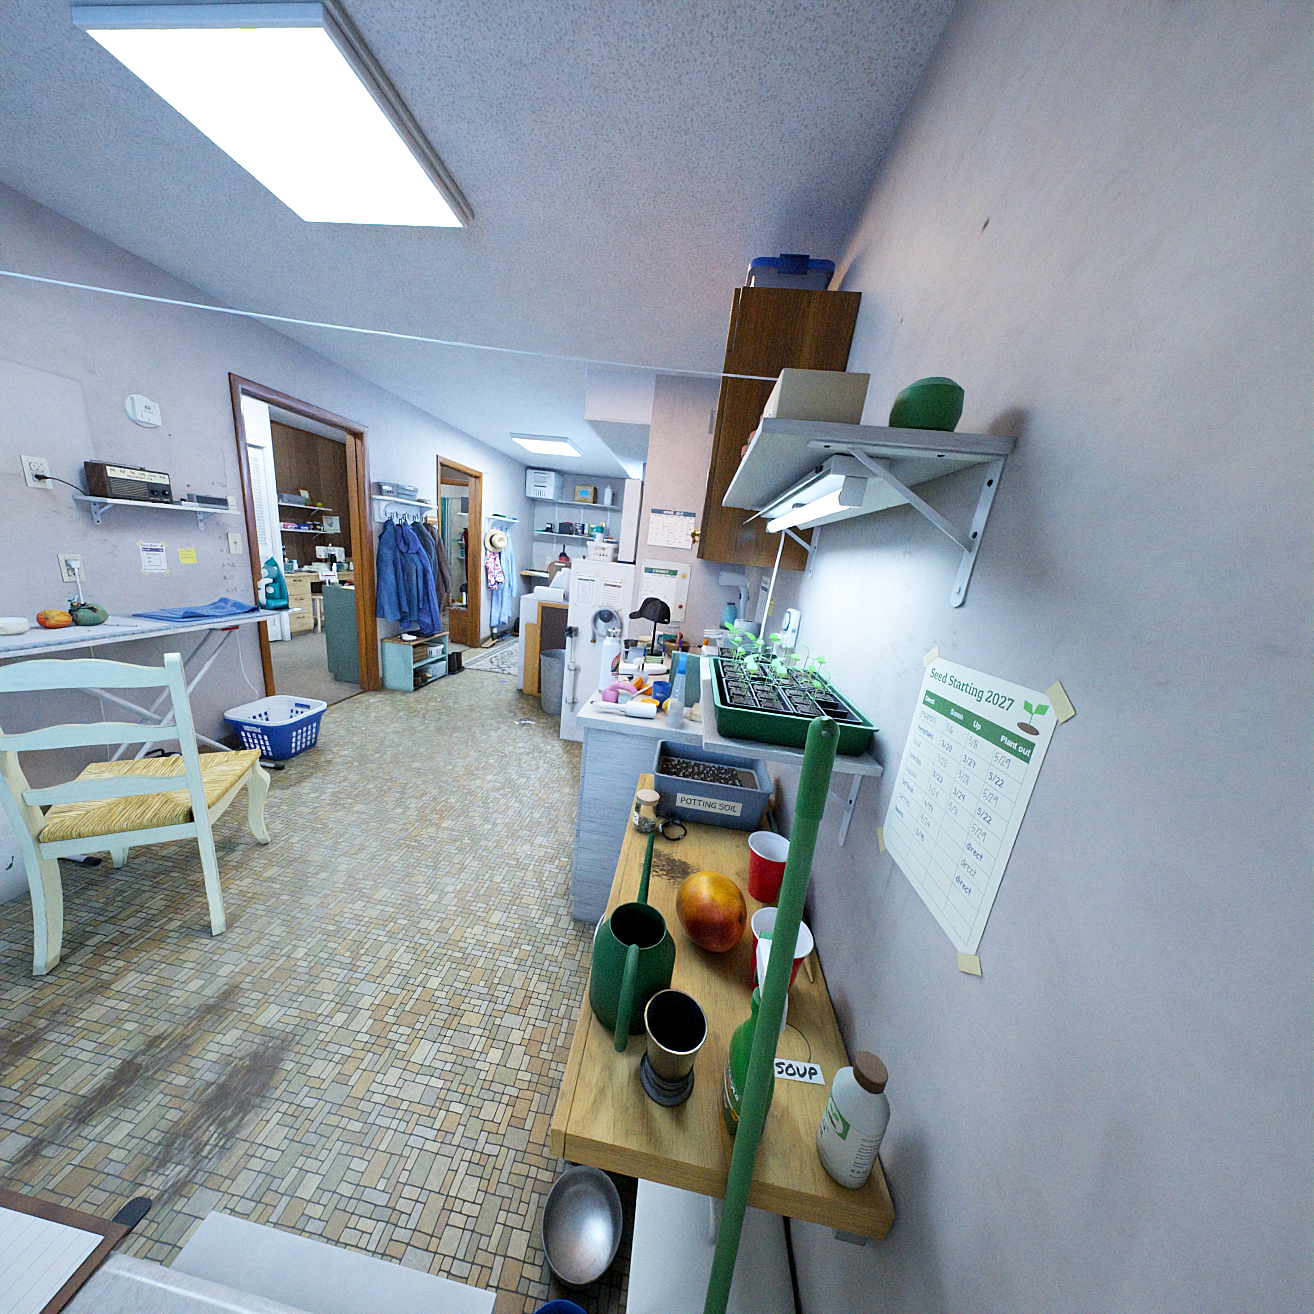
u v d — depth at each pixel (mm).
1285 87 275
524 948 1580
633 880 932
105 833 1339
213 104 1093
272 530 4689
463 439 4654
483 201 1389
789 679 905
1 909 1510
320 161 1232
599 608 3016
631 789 1553
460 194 1358
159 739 1315
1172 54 355
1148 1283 260
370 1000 1353
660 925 707
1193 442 299
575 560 2957
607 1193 988
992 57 635
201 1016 1261
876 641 748
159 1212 907
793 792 1102
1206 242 309
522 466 6228
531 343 2361
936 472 594
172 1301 327
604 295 1834
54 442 1760
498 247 1603
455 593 8944
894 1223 494
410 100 1085
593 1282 855
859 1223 494
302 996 1343
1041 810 378
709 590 2851
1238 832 248
